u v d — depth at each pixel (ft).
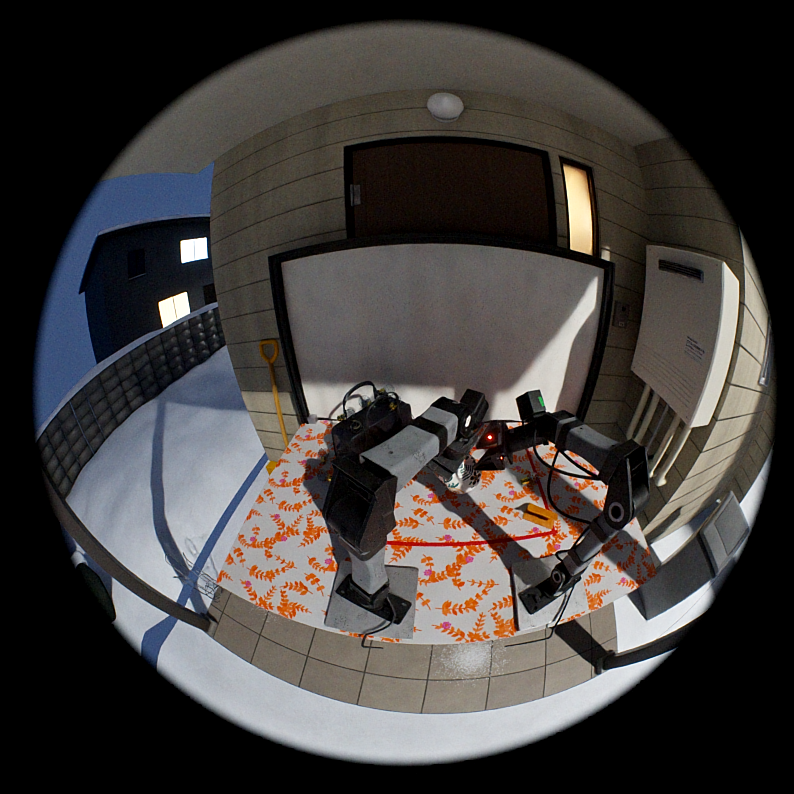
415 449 1.123
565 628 1.997
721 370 0.849
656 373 1.959
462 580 1.687
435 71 0.904
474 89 1.243
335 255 2.704
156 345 9.110
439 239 2.391
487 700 1.106
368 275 2.856
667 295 1.517
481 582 1.639
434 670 1.876
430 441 1.185
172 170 1.333
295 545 2.005
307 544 2.034
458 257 2.637
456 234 2.339
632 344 2.918
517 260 2.552
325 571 1.785
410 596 1.554
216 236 2.883
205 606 2.176
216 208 2.578
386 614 1.380
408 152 2.175
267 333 3.785
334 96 1.398
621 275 2.433
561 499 2.283
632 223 1.890
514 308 2.863
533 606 1.253
